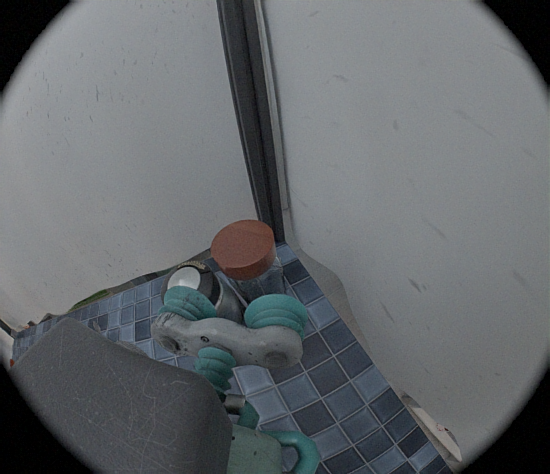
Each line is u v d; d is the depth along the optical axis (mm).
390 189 95
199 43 116
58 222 132
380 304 126
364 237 143
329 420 102
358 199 139
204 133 189
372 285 135
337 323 181
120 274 235
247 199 269
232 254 126
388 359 116
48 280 144
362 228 144
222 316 143
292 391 131
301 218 231
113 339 166
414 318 87
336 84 97
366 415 97
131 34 69
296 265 250
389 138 83
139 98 125
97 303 211
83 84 71
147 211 201
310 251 250
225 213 271
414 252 82
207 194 240
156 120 152
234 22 87
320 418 105
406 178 77
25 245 92
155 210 208
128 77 103
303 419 107
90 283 214
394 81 60
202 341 60
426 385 73
